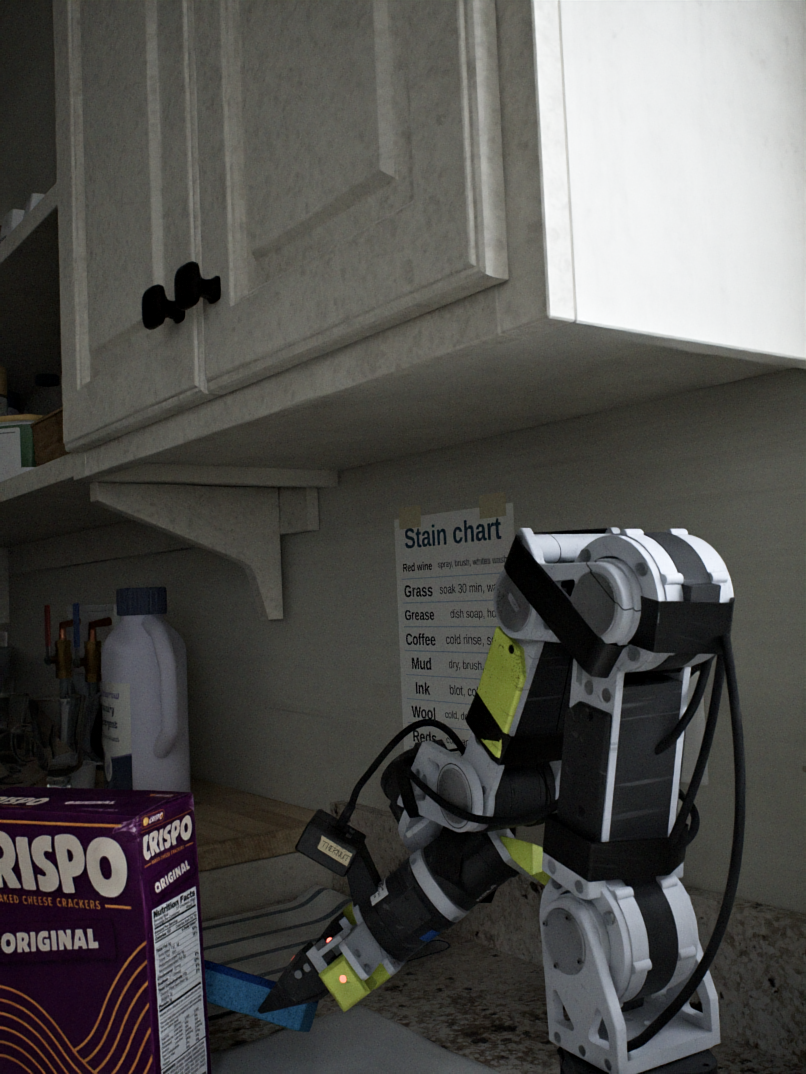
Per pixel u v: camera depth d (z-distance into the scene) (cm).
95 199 99.6
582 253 54.1
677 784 61.7
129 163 92.6
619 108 56.6
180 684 135.2
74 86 105.2
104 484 122.7
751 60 64.1
